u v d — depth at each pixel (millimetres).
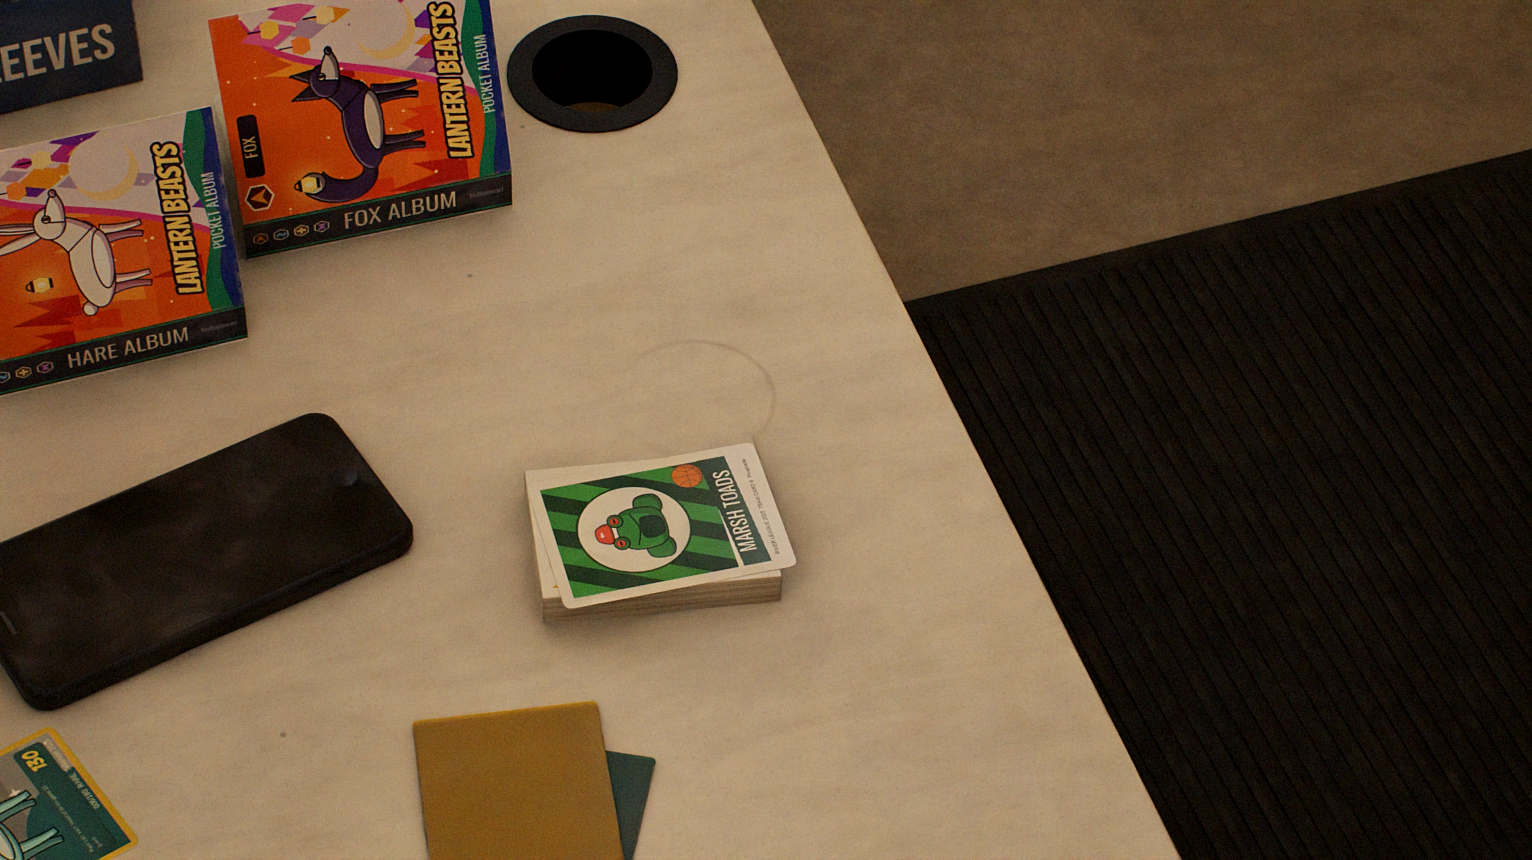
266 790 1281
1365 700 2463
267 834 1268
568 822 1273
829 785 1289
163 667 1316
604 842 1268
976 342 2679
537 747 1294
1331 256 2747
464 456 1389
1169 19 2929
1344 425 2632
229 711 1304
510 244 1466
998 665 1328
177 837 1267
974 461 1394
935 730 1307
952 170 2805
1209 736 2441
